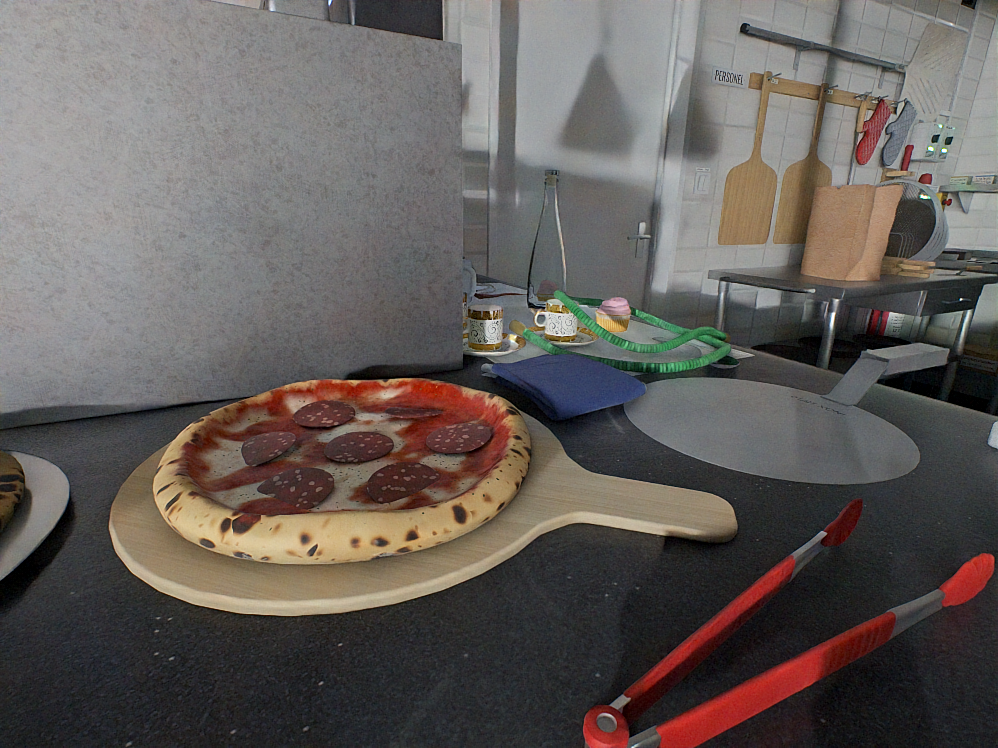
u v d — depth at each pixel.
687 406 0.561
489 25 1.603
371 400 0.516
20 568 0.296
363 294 0.590
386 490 0.350
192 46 0.458
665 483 0.402
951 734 0.211
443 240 0.615
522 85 1.813
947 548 0.330
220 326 0.531
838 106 2.435
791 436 0.490
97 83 0.436
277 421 0.462
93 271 0.471
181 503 0.309
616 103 2.006
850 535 0.341
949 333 3.178
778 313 2.668
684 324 2.372
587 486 0.378
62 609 0.267
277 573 0.283
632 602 0.279
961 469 0.434
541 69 1.829
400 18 0.545
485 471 0.373
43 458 0.405
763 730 0.211
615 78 1.973
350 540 0.282
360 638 0.252
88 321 0.480
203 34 0.459
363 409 0.497
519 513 0.343
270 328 0.554
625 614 0.271
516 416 0.442
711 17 1.968
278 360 0.567
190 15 0.452
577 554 0.317
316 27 0.497
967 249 3.027
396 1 0.539
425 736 0.206
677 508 0.352
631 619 0.268
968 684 0.234
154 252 0.488
